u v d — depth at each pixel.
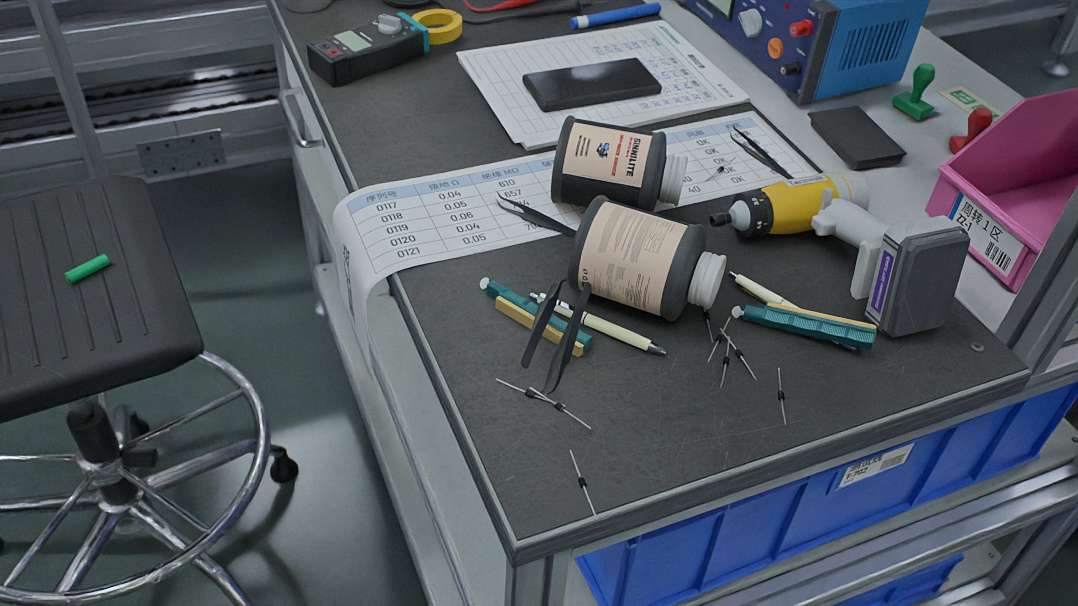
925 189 1.007
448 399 0.764
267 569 1.463
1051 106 0.930
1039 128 0.948
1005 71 2.749
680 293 0.789
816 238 0.936
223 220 2.079
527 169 0.998
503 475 0.708
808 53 1.076
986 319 0.861
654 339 0.821
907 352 0.825
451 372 0.782
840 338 0.809
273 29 1.443
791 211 0.901
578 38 1.202
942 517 1.107
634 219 0.804
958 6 2.464
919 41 1.255
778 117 1.099
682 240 0.788
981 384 0.804
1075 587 1.508
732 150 1.043
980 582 1.362
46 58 1.638
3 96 2.399
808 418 0.764
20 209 1.173
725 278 0.885
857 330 0.807
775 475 0.751
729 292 0.871
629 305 0.828
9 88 2.428
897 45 1.113
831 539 1.046
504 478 0.706
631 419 0.754
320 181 1.509
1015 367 0.818
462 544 1.037
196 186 2.164
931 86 1.169
